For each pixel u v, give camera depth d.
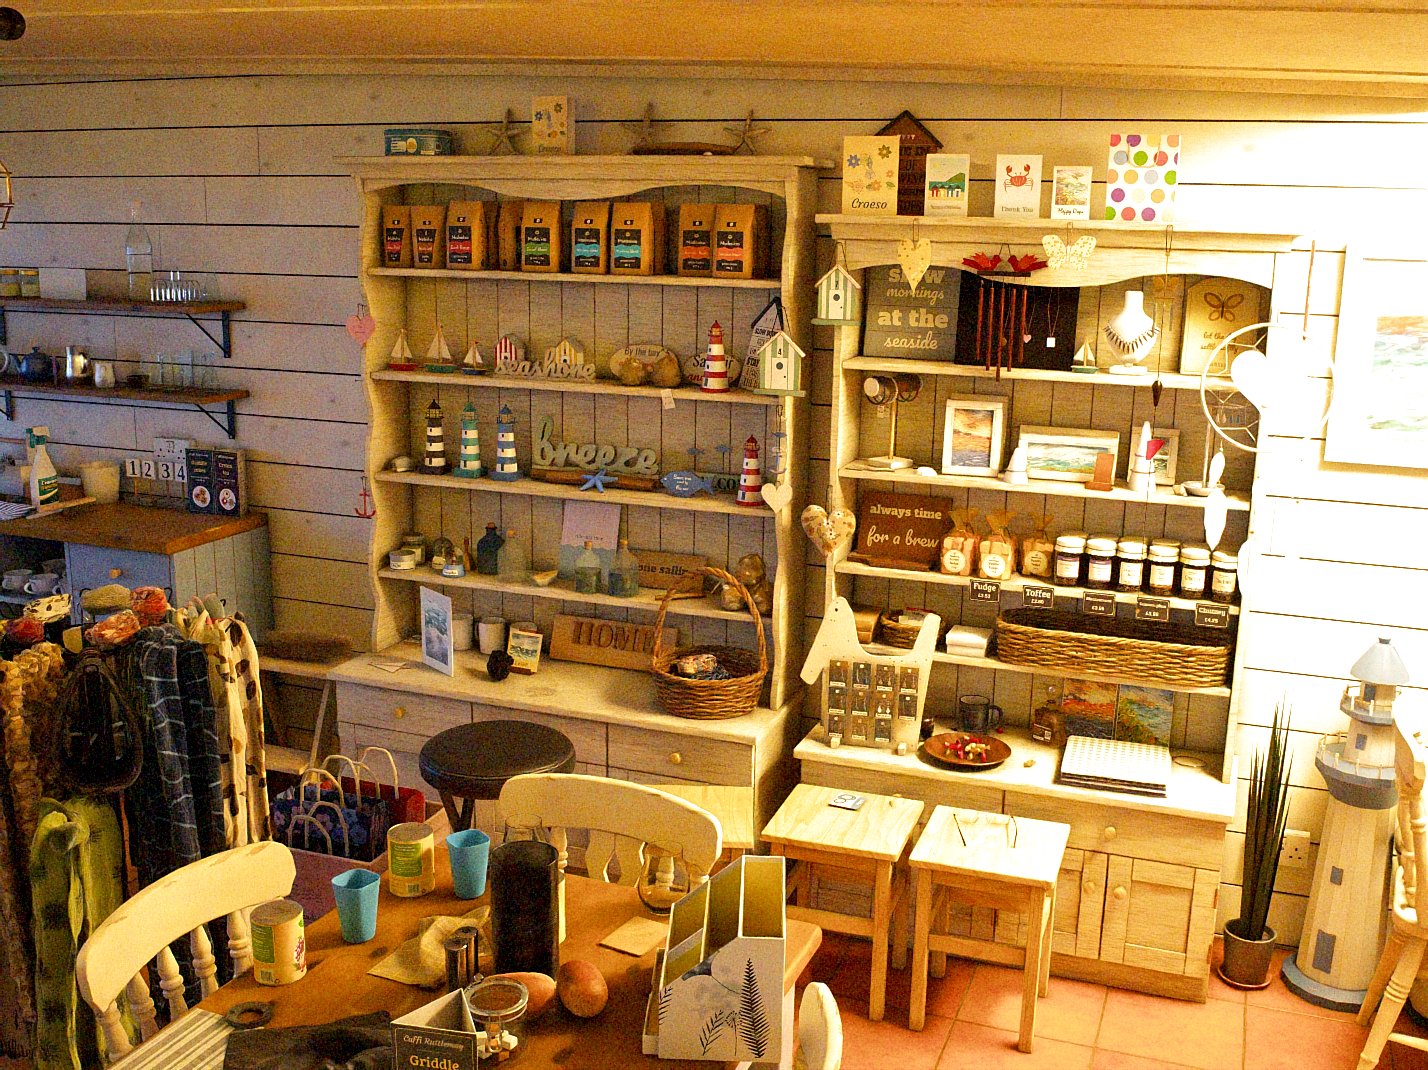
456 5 2.717
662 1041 1.912
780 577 3.810
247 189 4.418
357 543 4.544
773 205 3.813
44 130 4.666
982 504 3.778
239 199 4.436
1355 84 3.246
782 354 3.638
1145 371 3.443
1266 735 3.654
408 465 4.249
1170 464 3.544
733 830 3.378
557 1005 2.045
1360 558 3.485
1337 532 3.492
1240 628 3.406
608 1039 1.962
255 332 4.518
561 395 4.155
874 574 3.715
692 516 4.086
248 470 4.639
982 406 3.611
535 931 2.051
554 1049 1.935
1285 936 3.743
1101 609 3.521
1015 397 3.689
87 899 2.744
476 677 4.106
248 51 3.876
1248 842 3.496
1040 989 3.502
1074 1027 3.377
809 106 3.741
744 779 3.742
